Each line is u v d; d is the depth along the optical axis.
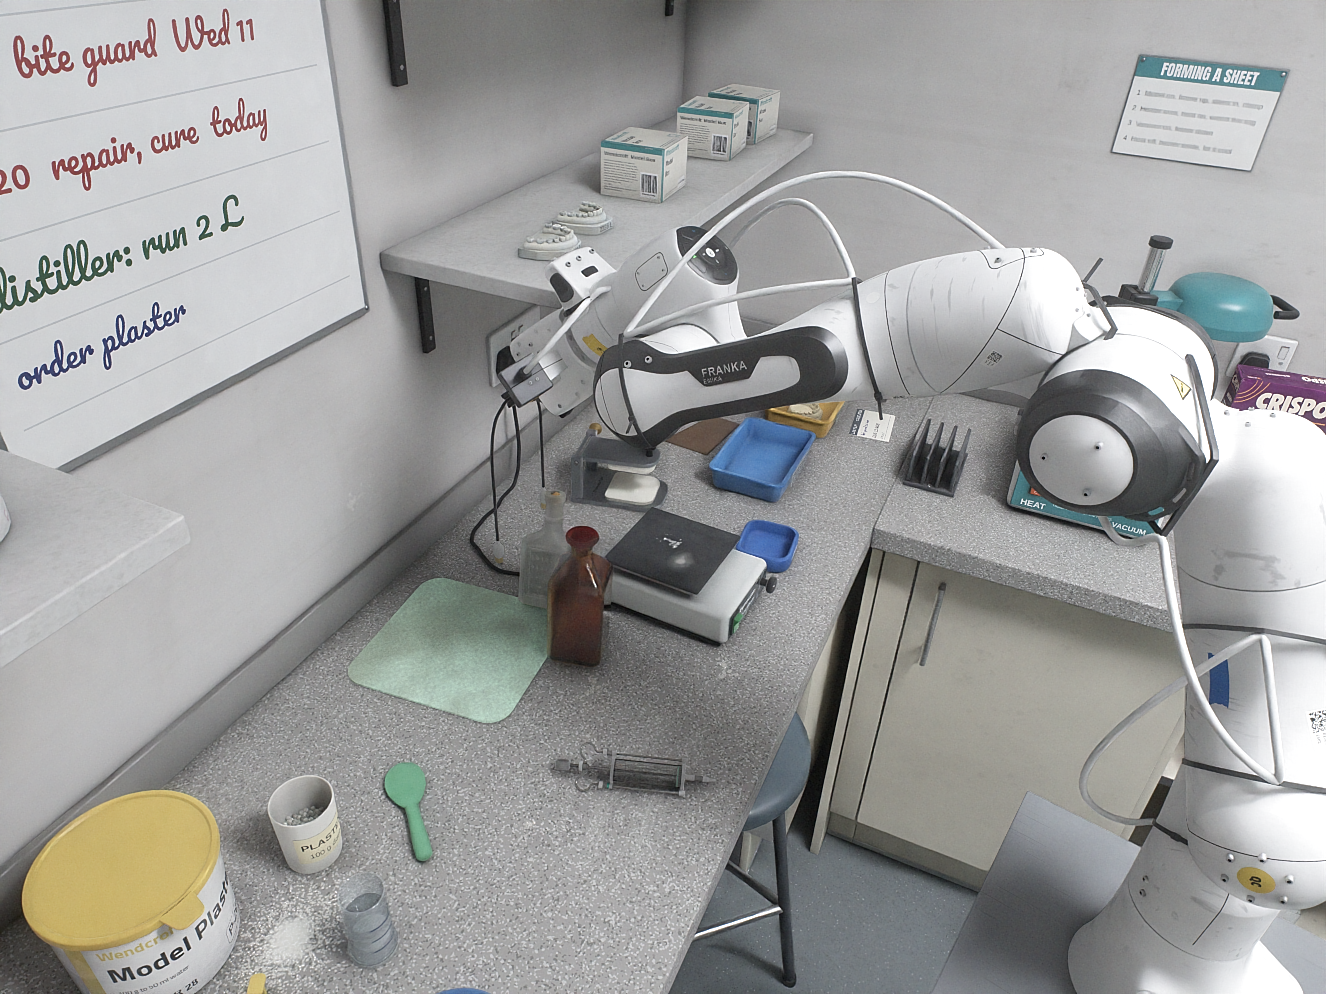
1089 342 0.687
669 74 1.759
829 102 1.729
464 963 0.883
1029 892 1.019
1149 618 1.378
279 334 1.013
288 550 1.134
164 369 0.890
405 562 1.355
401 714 1.133
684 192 1.401
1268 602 0.646
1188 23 1.452
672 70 1.766
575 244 1.152
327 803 0.970
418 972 0.874
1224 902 0.779
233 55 0.869
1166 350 0.660
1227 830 0.671
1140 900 0.848
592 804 1.037
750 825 1.345
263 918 0.911
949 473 1.627
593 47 1.480
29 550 0.579
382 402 1.226
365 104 1.056
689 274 0.860
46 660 0.868
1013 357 0.690
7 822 0.876
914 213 1.766
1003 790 1.714
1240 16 1.422
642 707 1.159
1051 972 0.945
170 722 1.031
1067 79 1.555
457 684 1.173
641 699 1.170
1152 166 1.568
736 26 1.730
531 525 1.463
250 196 0.929
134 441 0.893
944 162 1.699
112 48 0.763
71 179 0.760
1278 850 0.651
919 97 1.662
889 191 1.765
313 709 1.133
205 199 0.882
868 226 1.814
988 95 1.615
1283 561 0.632
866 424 1.773
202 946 0.833
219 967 0.866
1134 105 1.532
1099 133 1.575
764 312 1.997
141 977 0.799
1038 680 1.562
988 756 1.689
